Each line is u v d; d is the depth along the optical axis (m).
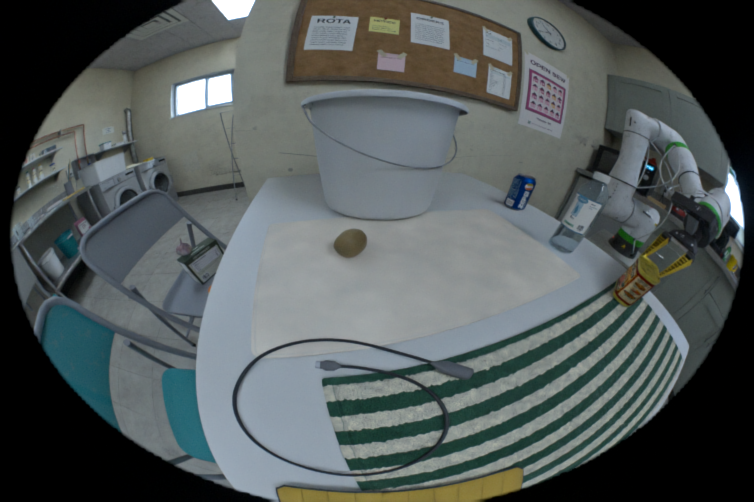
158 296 0.834
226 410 0.085
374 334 0.188
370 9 0.232
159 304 0.785
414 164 0.311
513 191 0.483
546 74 0.498
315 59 0.392
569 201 1.161
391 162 0.291
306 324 0.193
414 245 0.333
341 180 0.343
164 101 1.233
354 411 0.108
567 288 0.245
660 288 0.474
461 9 0.214
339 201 0.382
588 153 0.944
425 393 0.127
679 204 0.113
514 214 0.483
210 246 0.559
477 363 0.153
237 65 0.334
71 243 0.510
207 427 0.055
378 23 0.298
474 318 0.206
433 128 0.271
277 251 0.301
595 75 0.435
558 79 0.515
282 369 0.144
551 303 0.221
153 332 0.608
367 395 0.125
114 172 0.951
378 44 0.380
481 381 0.133
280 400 0.111
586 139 0.849
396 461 0.054
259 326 0.182
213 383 0.109
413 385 0.135
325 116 0.267
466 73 0.503
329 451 0.064
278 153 0.625
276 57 0.357
